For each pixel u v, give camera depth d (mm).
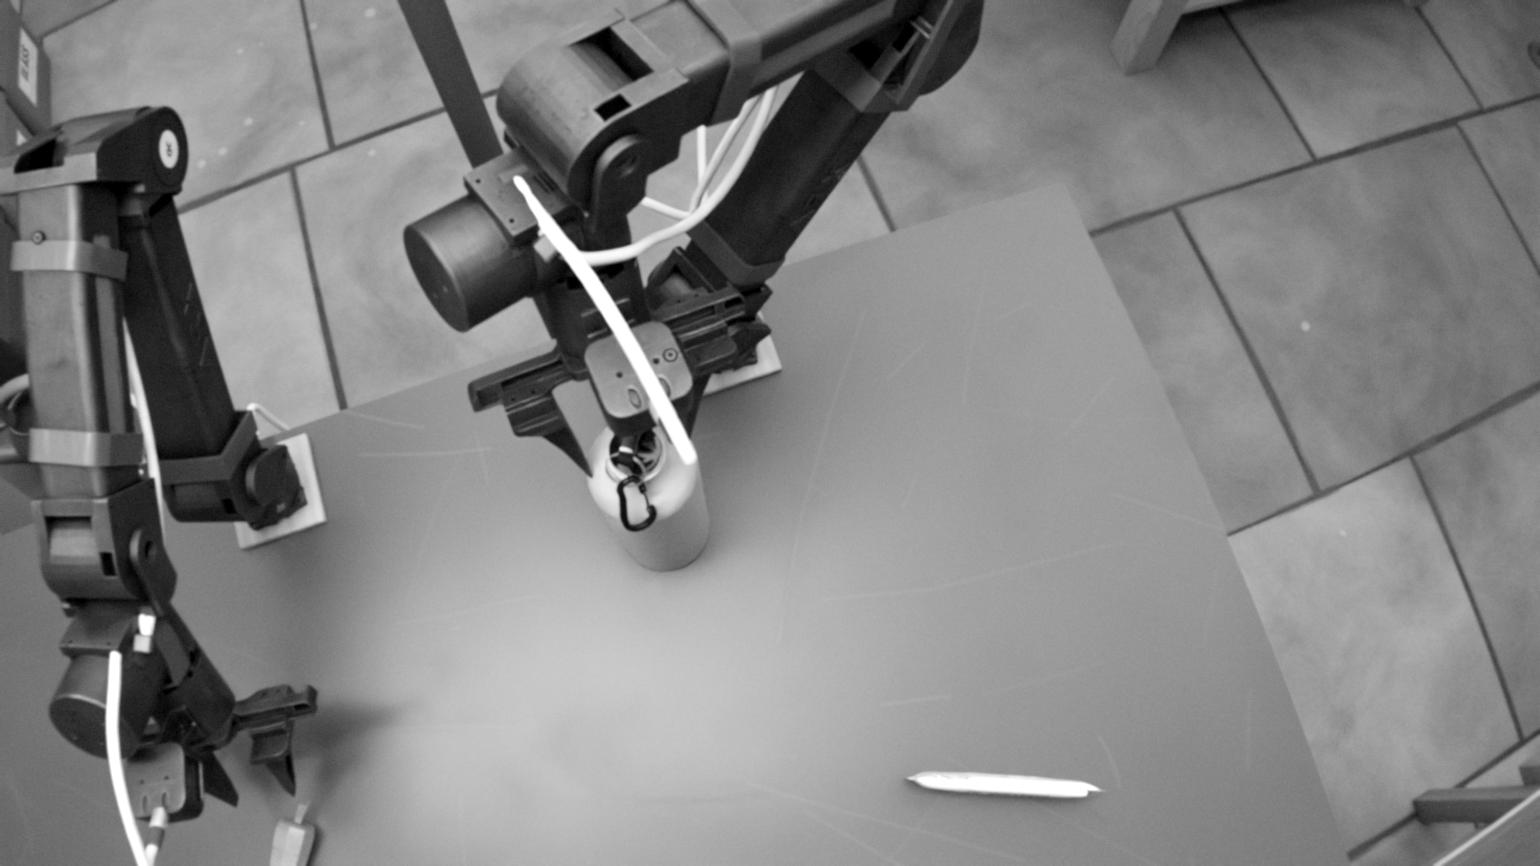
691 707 828
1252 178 1959
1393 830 1601
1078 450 889
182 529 867
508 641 842
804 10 523
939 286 932
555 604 851
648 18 505
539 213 512
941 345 916
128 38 2072
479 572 858
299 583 854
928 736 821
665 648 841
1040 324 922
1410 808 1606
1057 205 957
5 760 802
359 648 839
